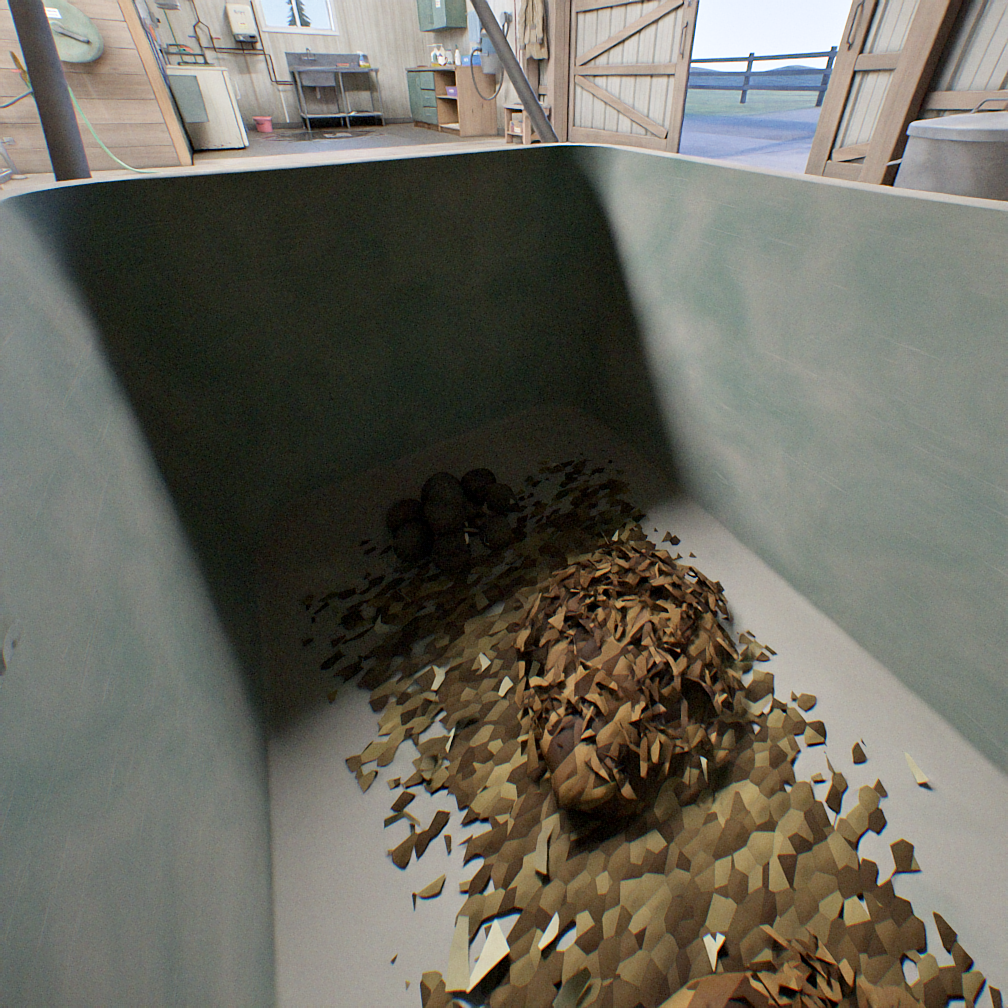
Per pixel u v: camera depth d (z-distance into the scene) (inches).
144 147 170.50
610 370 29.54
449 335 27.56
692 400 24.32
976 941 13.19
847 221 17.17
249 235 21.04
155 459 16.84
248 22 268.18
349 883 13.77
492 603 20.31
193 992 9.96
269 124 285.85
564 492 25.76
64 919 8.01
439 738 16.29
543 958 12.64
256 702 16.70
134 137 168.18
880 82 122.05
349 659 18.54
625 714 15.92
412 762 15.80
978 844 14.62
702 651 17.79
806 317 18.85
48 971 7.54
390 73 324.04
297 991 12.44
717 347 22.62
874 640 18.38
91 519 12.12
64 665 9.64
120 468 14.39
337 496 25.68
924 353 15.77
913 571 16.94
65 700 9.38
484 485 24.64
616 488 26.01
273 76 291.67
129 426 16.05
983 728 16.10
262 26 279.61
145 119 167.77
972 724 16.32
